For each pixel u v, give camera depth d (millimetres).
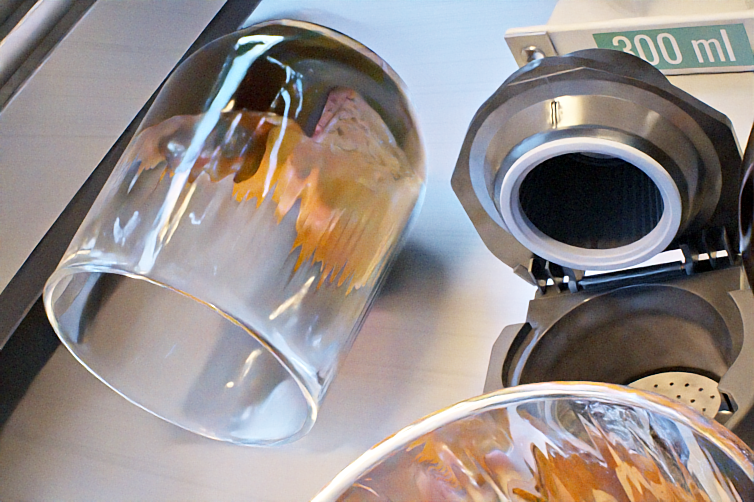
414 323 334
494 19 428
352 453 310
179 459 340
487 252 341
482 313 324
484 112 239
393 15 465
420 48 437
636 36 350
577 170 265
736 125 328
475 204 259
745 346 227
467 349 317
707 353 257
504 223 252
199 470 333
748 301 235
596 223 257
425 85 418
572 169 264
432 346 324
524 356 258
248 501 315
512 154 236
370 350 335
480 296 329
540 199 255
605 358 268
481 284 332
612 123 226
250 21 522
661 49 349
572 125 228
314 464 314
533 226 251
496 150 241
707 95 343
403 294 345
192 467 335
